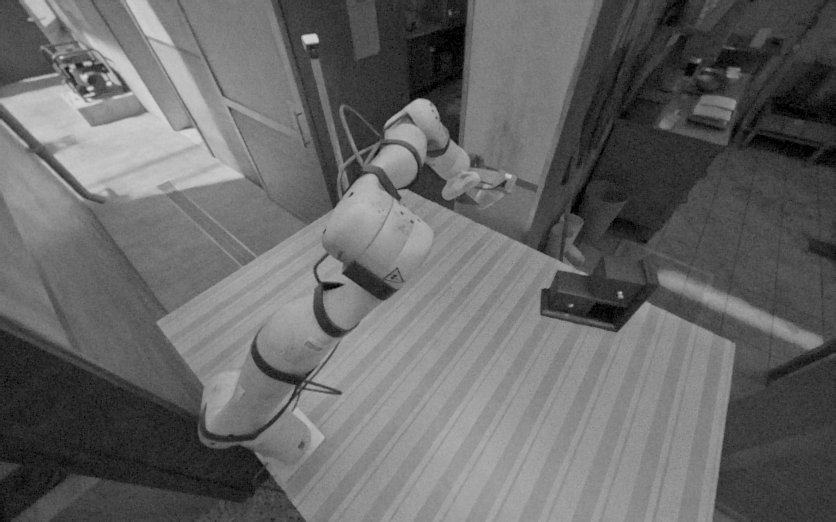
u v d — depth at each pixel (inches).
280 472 27.21
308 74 61.68
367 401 31.74
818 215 105.60
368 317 38.54
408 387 32.64
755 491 45.75
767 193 114.41
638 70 66.16
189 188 121.46
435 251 46.15
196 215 110.05
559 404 31.30
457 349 35.48
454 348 35.57
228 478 47.83
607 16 29.08
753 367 70.18
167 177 127.04
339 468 27.85
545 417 30.49
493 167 44.31
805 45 124.76
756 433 42.51
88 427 27.84
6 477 35.67
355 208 11.50
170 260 95.20
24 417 23.76
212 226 106.12
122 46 128.81
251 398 16.73
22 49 202.90
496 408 31.12
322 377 33.49
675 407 30.96
